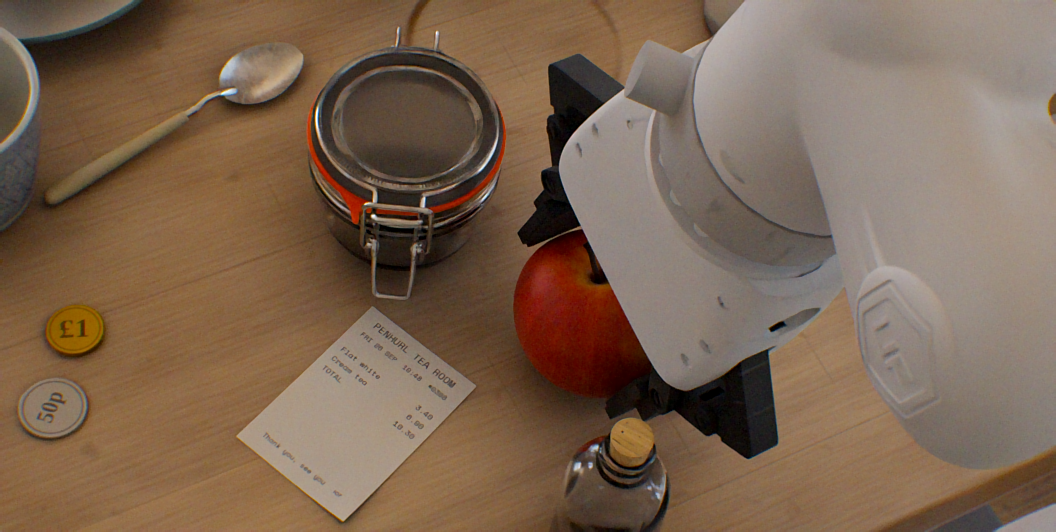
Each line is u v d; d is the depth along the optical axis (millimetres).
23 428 719
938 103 440
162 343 746
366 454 727
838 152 462
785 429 753
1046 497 1609
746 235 544
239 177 794
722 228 548
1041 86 452
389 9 855
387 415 738
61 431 718
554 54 850
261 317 757
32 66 735
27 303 750
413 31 849
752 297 575
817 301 588
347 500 714
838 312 787
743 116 506
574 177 653
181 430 725
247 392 737
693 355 622
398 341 757
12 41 741
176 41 832
